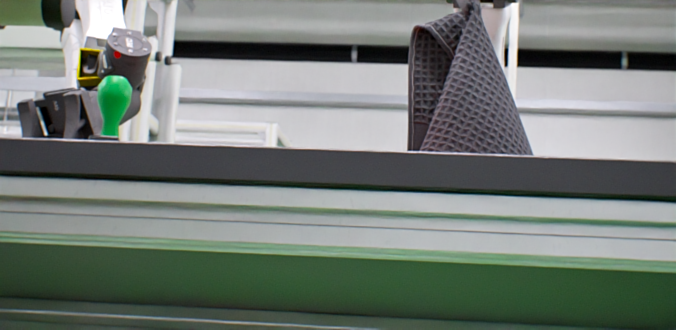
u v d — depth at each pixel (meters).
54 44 4.281
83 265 1.825
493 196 1.262
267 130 6.259
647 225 1.249
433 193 1.270
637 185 1.239
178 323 2.146
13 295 2.157
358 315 2.105
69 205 1.322
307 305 2.042
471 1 1.714
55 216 1.309
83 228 1.303
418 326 2.088
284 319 2.116
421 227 1.274
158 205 1.311
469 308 1.960
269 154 1.288
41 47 4.304
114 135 1.402
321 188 1.285
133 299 2.108
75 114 1.900
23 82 4.355
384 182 1.268
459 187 1.258
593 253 1.238
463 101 1.643
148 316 2.144
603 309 1.884
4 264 1.863
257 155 1.289
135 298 2.096
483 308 1.951
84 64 2.054
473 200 1.264
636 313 1.898
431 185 1.262
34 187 1.319
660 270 1.266
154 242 1.306
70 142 1.316
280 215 1.294
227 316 2.128
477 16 1.704
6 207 1.329
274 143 6.240
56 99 1.931
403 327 2.091
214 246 1.314
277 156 1.287
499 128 1.631
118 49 1.964
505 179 1.255
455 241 1.256
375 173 1.271
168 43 4.666
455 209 1.264
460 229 1.269
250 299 2.022
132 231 1.296
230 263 1.730
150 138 4.589
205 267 1.773
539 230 1.260
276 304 2.054
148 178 1.300
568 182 1.247
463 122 1.629
